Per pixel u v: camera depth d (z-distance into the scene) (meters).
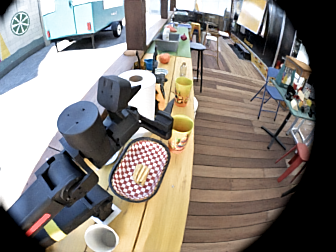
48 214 0.161
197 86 2.588
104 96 0.226
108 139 0.230
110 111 0.241
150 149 0.548
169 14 3.342
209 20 5.896
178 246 0.292
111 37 5.156
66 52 4.295
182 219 0.358
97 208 0.276
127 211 0.384
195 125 1.913
